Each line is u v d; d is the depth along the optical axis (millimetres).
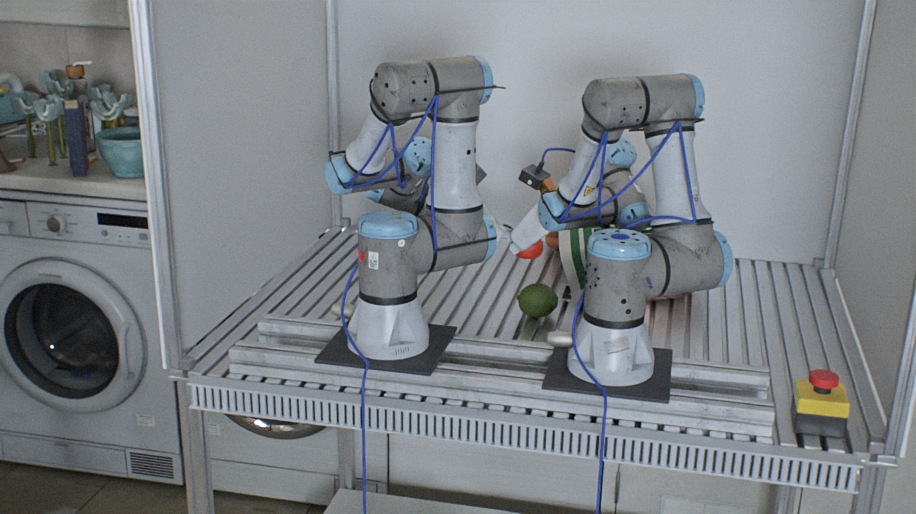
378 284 1523
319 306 1860
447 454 2647
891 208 1603
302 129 2079
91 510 2815
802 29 1980
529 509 2650
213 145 1691
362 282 1540
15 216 2716
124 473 2945
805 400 1435
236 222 1808
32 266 2722
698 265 1485
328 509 2436
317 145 2174
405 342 1551
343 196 2303
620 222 1650
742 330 1828
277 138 1955
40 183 2628
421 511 2436
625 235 1470
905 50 1618
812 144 2048
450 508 2451
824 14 1962
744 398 1462
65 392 2850
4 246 2761
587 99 1481
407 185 1702
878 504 1437
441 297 1915
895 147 1618
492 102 2157
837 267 2059
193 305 1674
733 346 1732
